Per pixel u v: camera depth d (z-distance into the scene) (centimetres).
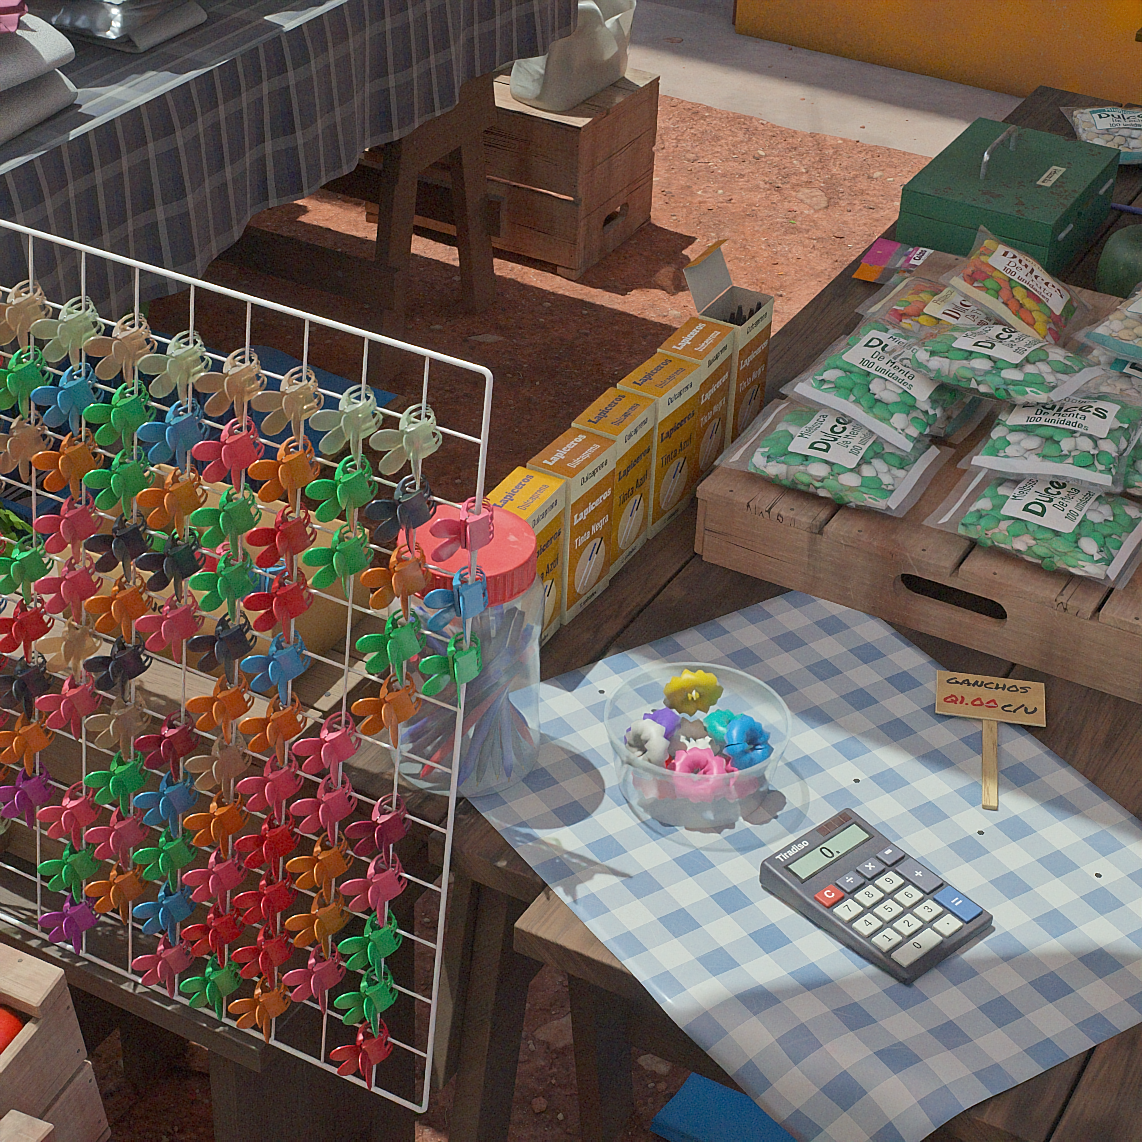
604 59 396.5
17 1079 177.8
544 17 355.7
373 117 324.2
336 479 156.9
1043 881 166.4
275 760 172.8
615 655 188.5
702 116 472.3
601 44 393.5
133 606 172.9
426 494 156.5
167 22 292.6
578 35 389.2
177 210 284.9
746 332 209.3
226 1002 188.8
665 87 485.0
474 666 159.3
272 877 178.0
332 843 169.2
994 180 254.1
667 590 197.1
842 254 418.4
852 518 194.1
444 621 157.0
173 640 170.3
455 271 405.8
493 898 188.1
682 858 167.1
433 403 364.9
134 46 290.0
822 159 455.4
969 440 206.3
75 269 272.5
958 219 250.1
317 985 176.0
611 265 410.7
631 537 199.8
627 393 196.1
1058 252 250.7
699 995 154.8
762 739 170.5
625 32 390.8
